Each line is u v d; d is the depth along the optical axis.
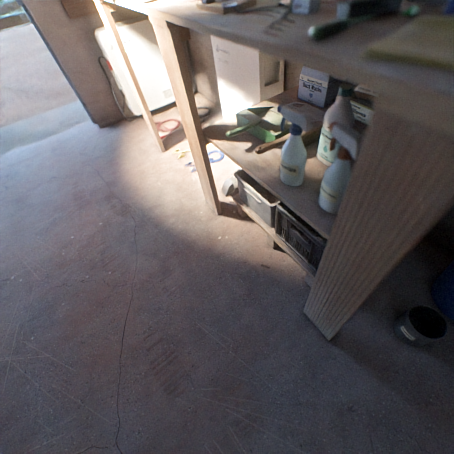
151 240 1.311
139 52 1.829
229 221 1.335
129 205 1.504
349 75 0.321
